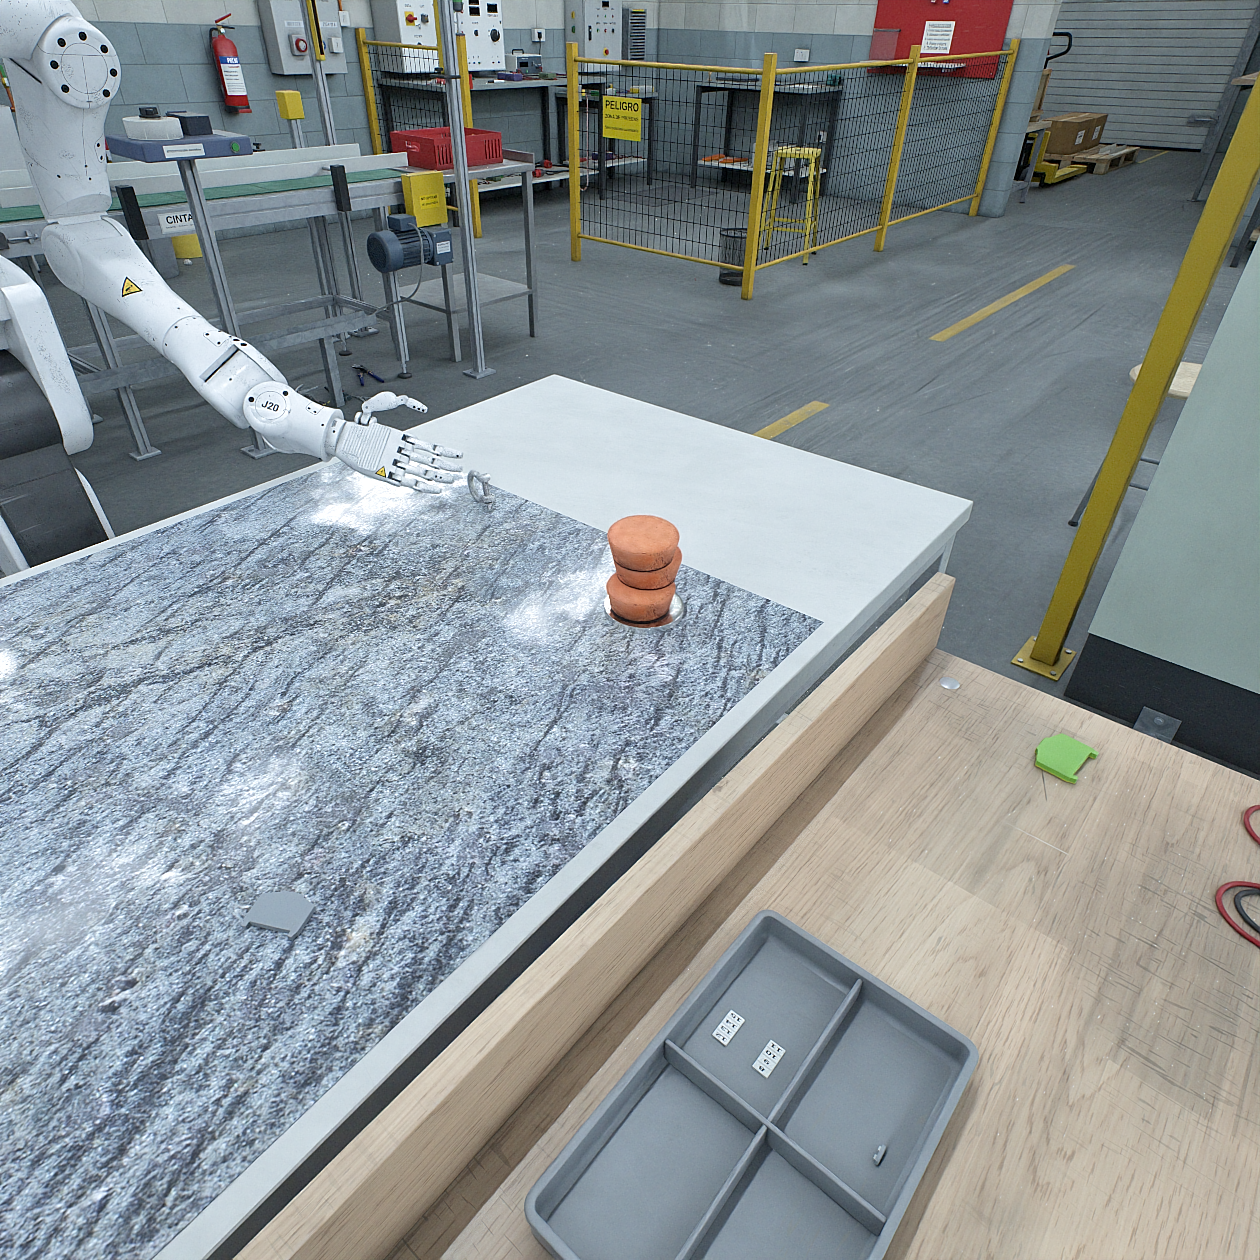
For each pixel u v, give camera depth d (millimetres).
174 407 3612
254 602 1065
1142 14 10359
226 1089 590
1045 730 736
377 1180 384
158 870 735
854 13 7314
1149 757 712
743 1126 466
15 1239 523
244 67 5802
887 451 3399
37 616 1032
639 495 1324
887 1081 488
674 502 1307
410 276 5446
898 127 5813
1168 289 5436
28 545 1214
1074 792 677
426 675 954
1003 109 6930
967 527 2900
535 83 6708
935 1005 530
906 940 566
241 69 5793
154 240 5088
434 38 6419
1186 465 1782
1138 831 647
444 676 953
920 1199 445
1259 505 1734
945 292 5356
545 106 7711
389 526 1228
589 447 1467
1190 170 9411
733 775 573
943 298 5243
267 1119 575
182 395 3723
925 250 6294
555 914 712
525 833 773
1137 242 6534
